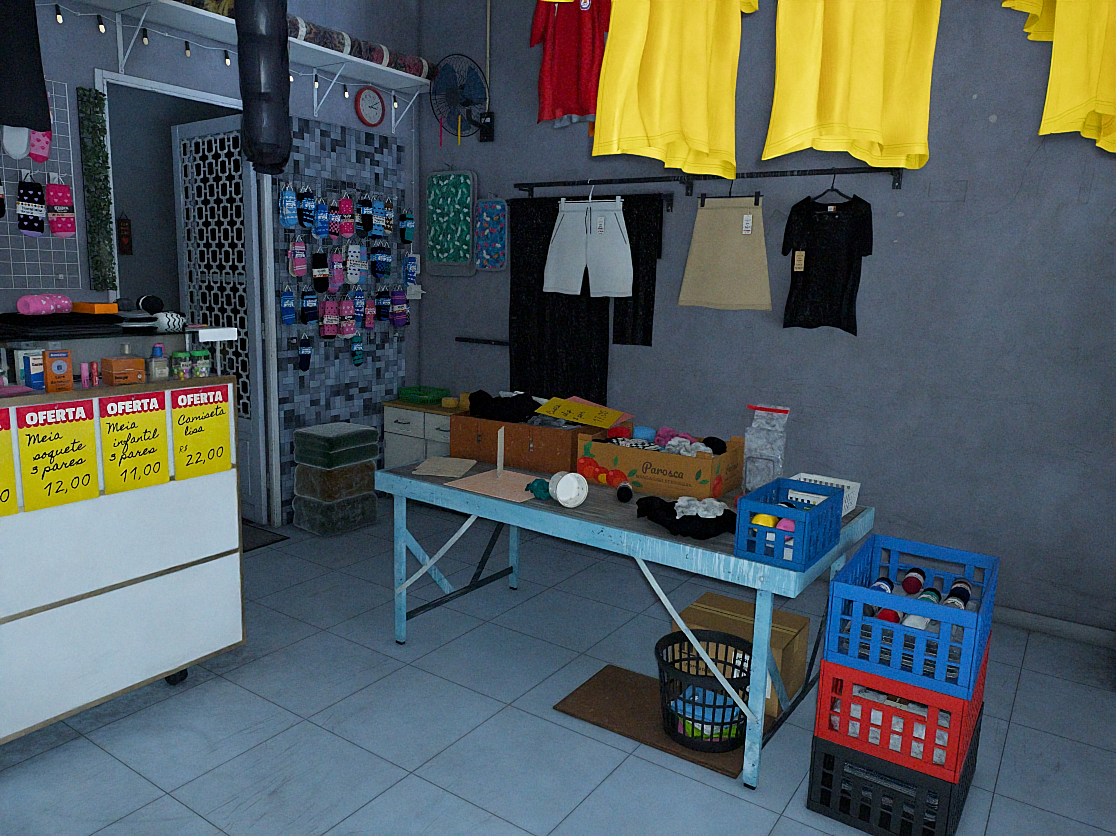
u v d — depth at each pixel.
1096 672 2.944
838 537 2.245
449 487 2.724
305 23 3.777
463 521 4.501
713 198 3.838
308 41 3.811
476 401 3.205
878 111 1.580
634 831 2.030
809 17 1.463
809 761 2.347
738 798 2.171
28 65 2.034
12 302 3.135
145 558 2.447
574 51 2.797
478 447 3.097
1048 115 1.312
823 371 3.647
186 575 2.568
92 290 3.377
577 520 2.408
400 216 4.721
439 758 2.310
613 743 2.409
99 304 2.283
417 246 4.928
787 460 3.794
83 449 2.251
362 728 2.449
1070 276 3.074
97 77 3.285
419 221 4.913
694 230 3.806
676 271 3.993
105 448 2.301
